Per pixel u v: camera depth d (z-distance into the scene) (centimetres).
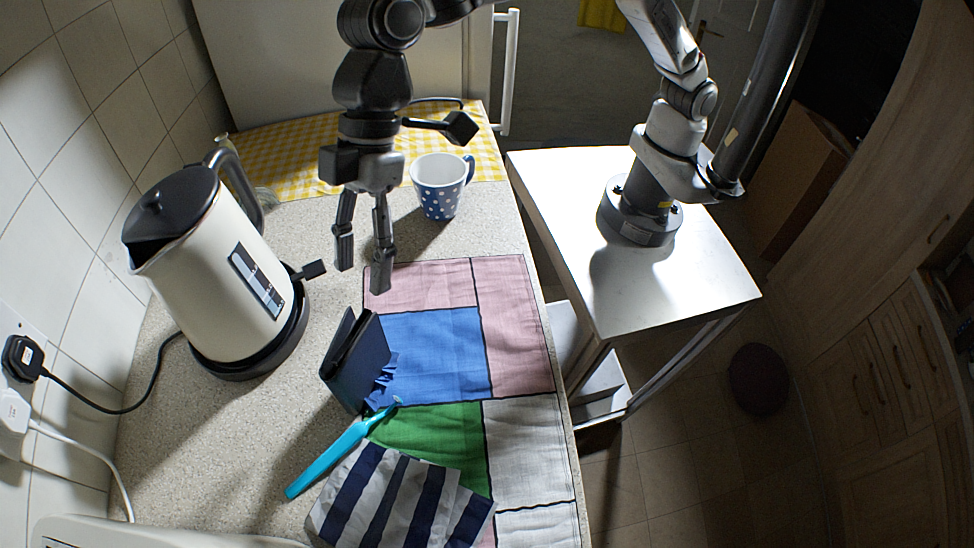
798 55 111.0
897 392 64.5
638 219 62.1
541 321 47.3
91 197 36.6
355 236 55.3
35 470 24.0
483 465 38.7
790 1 19.2
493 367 44.3
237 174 40.9
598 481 119.9
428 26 22.6
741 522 104.6
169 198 29.3
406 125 26.8
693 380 136.1
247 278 36.5
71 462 30.4
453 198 51.7
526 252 52.8
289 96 71.3
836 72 225.8
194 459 39.0
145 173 48.9
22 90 18.9
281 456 39.6
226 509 36.2
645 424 128.8
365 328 35.6
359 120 23.3
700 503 111.3
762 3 92.4
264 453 39.7
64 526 17.2
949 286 46.8
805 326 119.1
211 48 56.4
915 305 56.2
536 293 49.3
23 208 24.2
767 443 118.8
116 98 37.6
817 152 108.5
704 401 131.2
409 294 49.6
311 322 48.2
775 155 148.0
